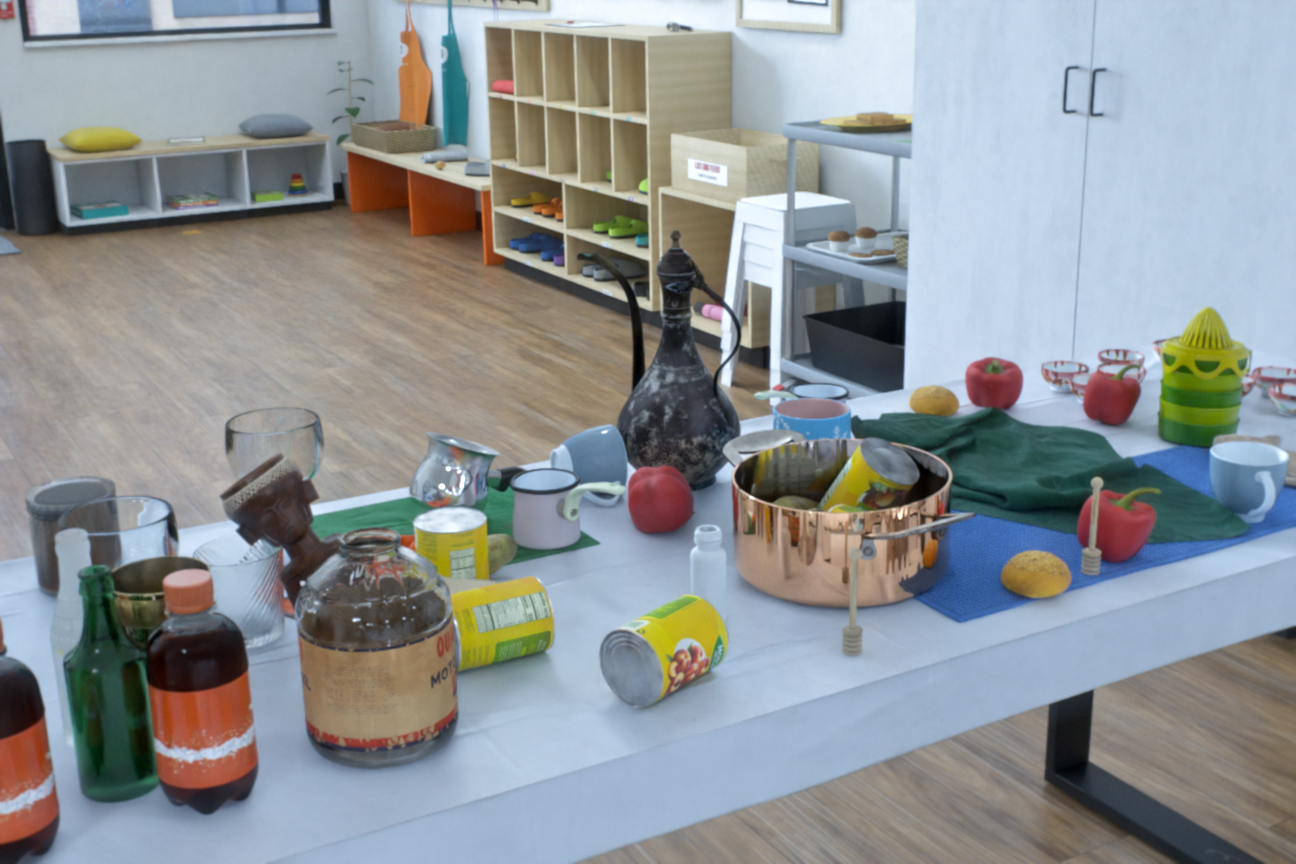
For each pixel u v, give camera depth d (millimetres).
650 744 1391
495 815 1321
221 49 8741
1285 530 1858
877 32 5135
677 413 1969
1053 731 2745
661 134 5834
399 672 1327
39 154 8206
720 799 1439
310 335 6075
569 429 4852
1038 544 1821
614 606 1682
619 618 1652
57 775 1359
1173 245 3347
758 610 1665
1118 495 1788
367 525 1926
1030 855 2573
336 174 9247
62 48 8331
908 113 5067
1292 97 3033
